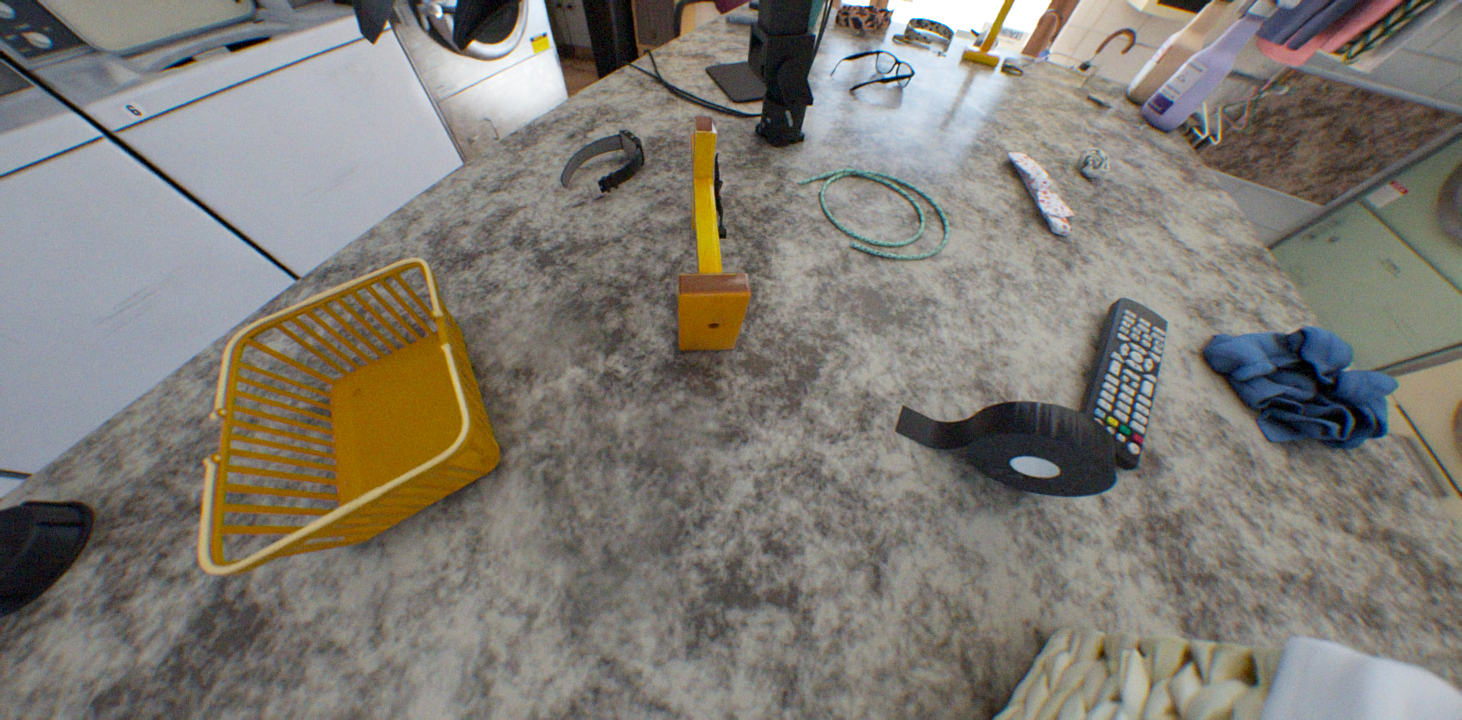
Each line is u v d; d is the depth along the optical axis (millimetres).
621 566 216
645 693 179
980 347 321
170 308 744
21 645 160
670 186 437
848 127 548
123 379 705
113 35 738
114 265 644
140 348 717
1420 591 202
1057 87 745
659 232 390
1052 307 353
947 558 222
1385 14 883
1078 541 227
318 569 200
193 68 657
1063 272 385
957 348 320
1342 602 200
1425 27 845
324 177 943
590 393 283
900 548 226
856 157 497
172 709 155
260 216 844
